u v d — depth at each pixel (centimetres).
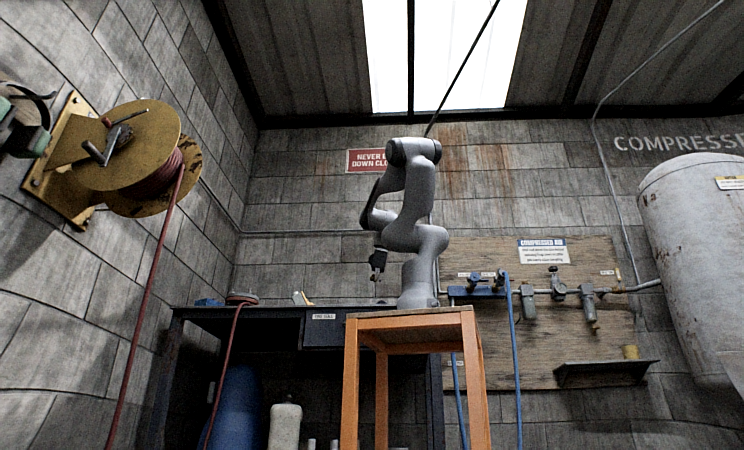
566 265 252.2
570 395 219.0
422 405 222.8
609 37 270.4
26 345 118.6
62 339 130.3
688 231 197.8
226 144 265.6
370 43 279.0
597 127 303.9
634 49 273.5
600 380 219.1
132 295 168.6
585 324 234.3
